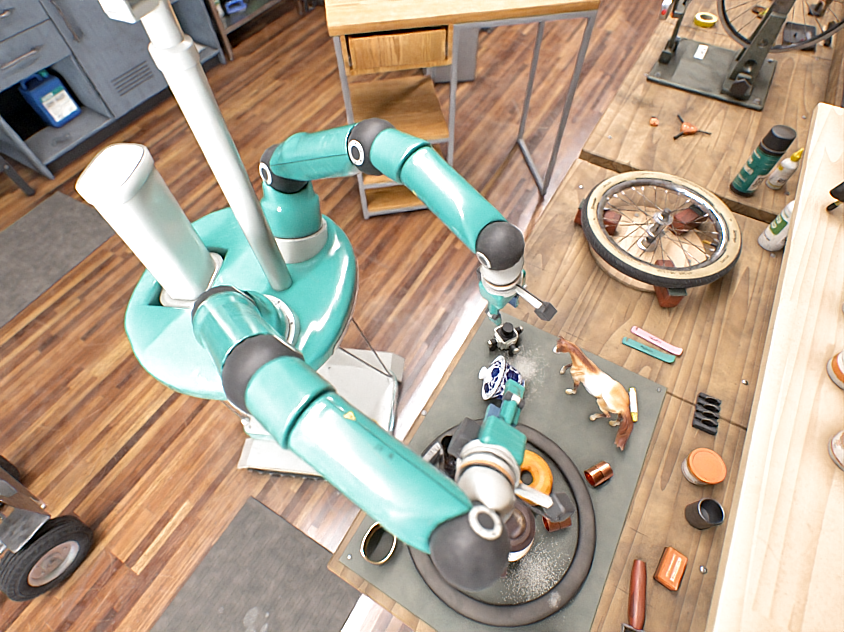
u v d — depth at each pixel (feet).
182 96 2.093
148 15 1.819
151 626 4.877
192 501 5.558
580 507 2.789
